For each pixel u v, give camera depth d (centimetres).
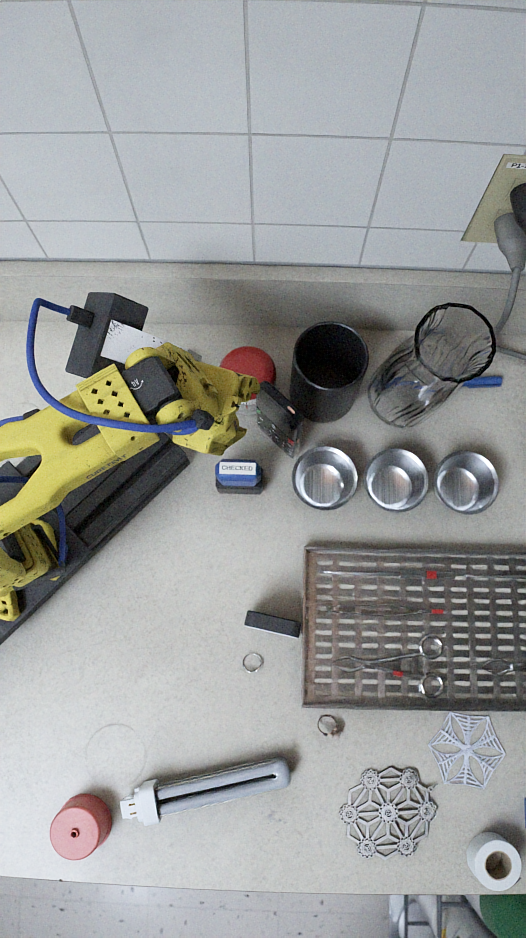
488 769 57.8
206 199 51.7
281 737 58.8
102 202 52.3
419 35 35.8
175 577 63.0
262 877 55.4
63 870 55.4
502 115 41.5
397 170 47.5
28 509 35.9
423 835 56.0
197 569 63.2
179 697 59.8
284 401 54.3
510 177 47.5
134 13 35.0
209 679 60.3
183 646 61.1
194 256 60.1
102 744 58.6
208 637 61.4
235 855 55.9
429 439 67.0
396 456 63.8
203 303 66.0
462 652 60.8
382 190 49.8
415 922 114.2
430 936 112.6
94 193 51.2
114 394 36.9
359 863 55.7
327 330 61.1
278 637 61.4
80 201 52.2
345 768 58.0
